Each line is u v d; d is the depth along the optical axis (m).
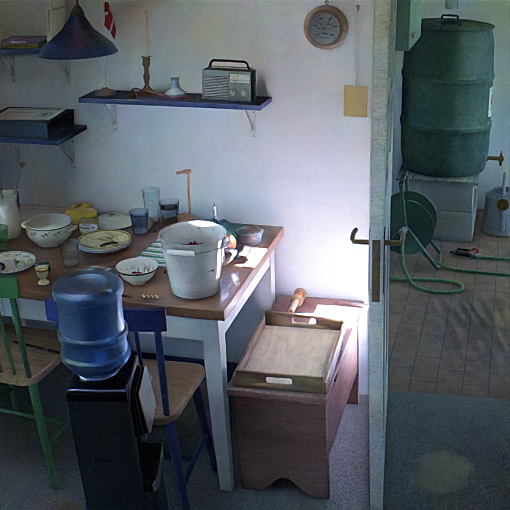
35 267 2.965
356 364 3.694
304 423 3.035
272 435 3.053
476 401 3.870
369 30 3.416
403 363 4.156
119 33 3.430
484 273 5.226
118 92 3.454
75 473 3.065
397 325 4.532
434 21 5.617
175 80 3.408
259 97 3.468
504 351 4.335
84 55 2.907
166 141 3.555
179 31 3.426
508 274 5.219
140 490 2.425
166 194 3.620
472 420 3.719
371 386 2.843
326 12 3.363
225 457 3.056
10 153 3.584
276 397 2.956
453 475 3.330
